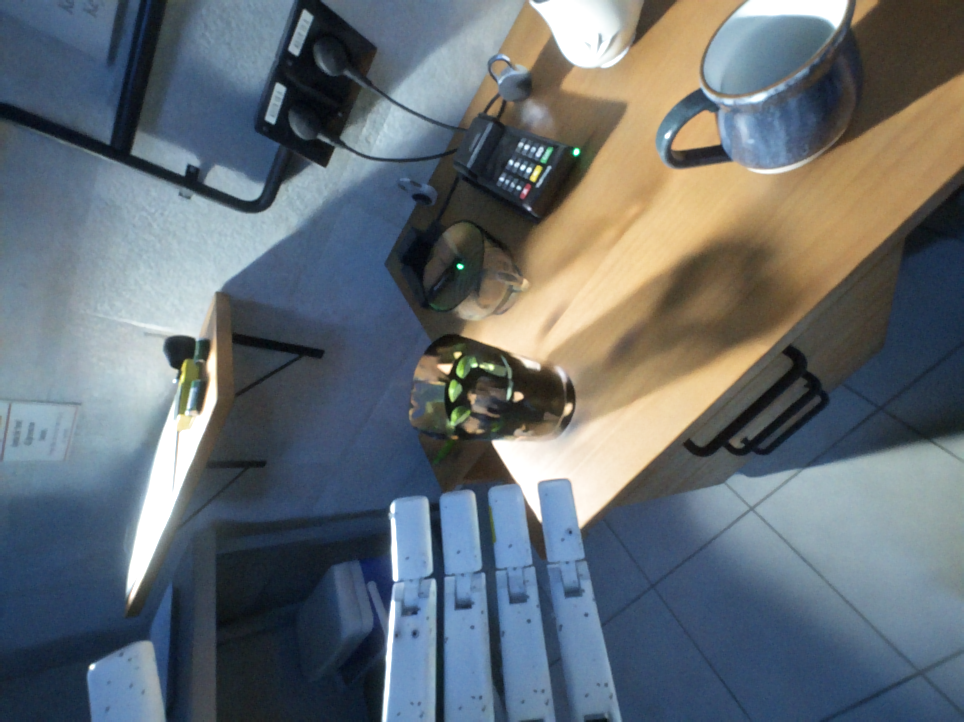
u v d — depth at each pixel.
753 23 0.245
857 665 0.718
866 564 0.735
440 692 1.102
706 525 0.930
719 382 0.299
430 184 0.675
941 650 0.655
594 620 0.129
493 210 0.537
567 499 0.146
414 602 0.141
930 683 0.657
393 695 0.123
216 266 0.613
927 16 0.254
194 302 0.632
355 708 1.349
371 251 0.722
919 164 0.243
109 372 0.638
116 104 0.453
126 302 0.586
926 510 0.696
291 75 0.467
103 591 0.953
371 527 1.240
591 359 0.383
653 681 0.946
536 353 0.434
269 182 0.554
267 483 0.990
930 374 0.723
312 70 0.473
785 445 0.854
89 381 0.632
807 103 0.229
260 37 0.475
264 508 1.047
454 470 0.956
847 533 0.760
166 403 0.720
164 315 0.623
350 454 1.073
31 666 1.002
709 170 0.336
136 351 0.637
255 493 0.992
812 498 0.806
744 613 0.848
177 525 0.574
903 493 0.719
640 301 0.358
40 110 0.429
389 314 0.834
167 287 0.599
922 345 0.737
